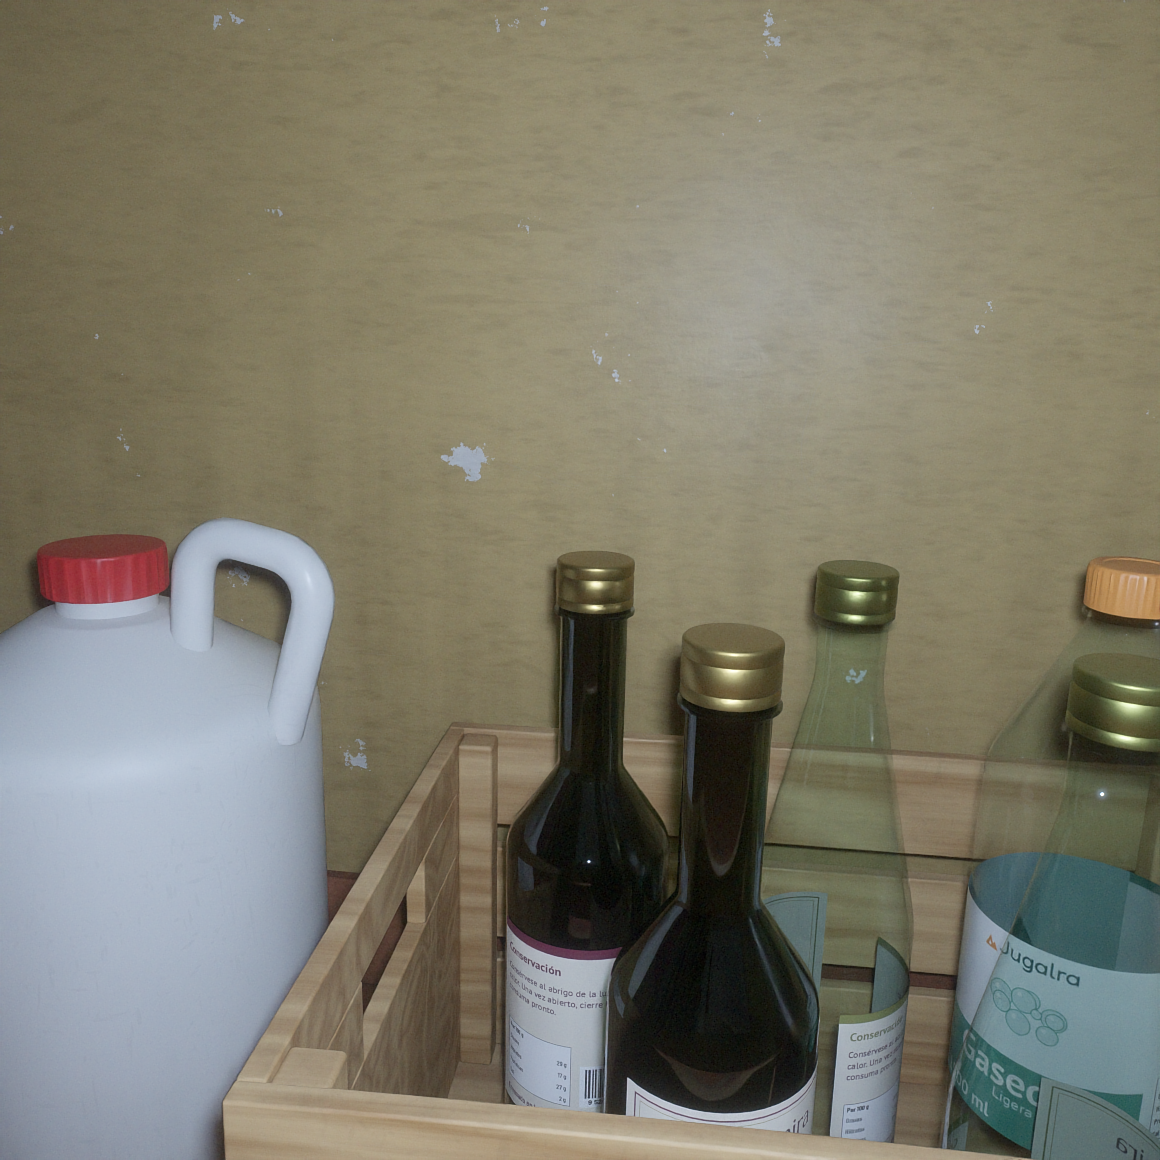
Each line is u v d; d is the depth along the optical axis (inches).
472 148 21.61
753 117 20.68
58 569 17.95
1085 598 16.47
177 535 24.75
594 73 20.92
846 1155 11.20
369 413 23.31
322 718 25.37
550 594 23.70
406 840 17.81
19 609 25.87
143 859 16.83
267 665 19.42
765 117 20.65
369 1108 11.67
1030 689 22.59
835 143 20.58
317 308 22.91
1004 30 19.71
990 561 22.06
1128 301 20.49
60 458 24.71
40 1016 17.06
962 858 23.76
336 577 24.40
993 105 20.03
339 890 26.03
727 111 20.73
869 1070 18.47
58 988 16.94
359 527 24.01
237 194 22.57
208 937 17.77
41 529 25.24
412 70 21.43
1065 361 20.91
